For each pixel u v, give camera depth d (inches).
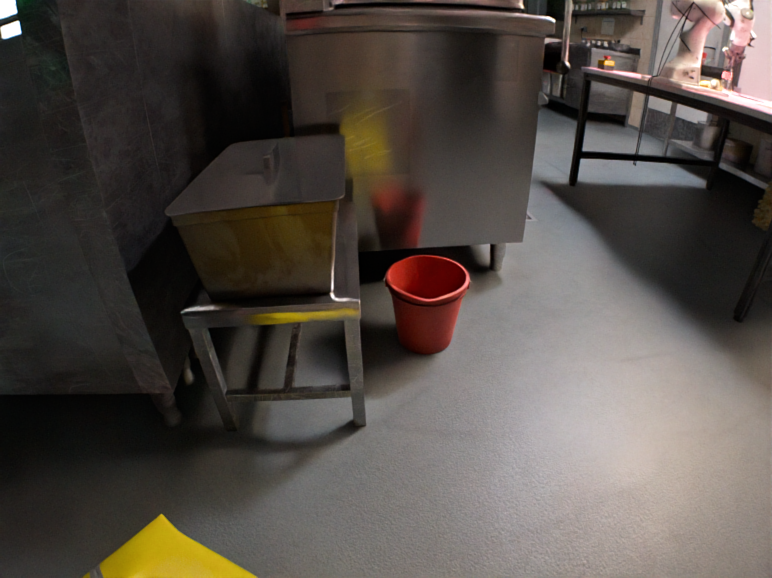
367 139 48.52
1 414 37.86
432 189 52.80
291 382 37.35
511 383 43.16
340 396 36.74
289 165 34.08
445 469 34.76
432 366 45.80
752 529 25.99
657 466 32.89
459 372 44.88
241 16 62.60
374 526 30.42
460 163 51.26
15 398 40.16
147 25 29.66
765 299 54.54
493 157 51.18
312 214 27.62
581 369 44.34
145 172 31.19
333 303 31.07
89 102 22.47
